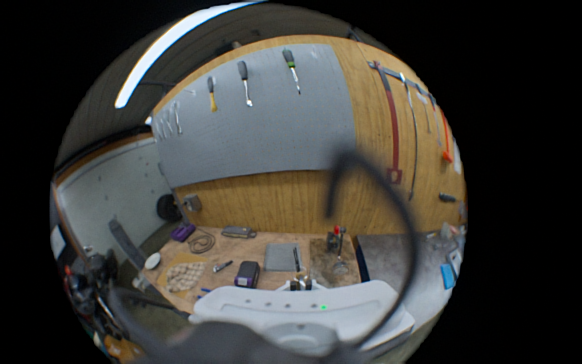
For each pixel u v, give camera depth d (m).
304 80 0.259
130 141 1.868
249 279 0.405
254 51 0.222
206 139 0.505
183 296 0.416
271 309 0.089
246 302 0.102
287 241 0.624
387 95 0.138
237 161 0.549
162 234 2.697
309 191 0.517
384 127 0.244
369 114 0.249
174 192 0.827
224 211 0.749
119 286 1.179
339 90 0.236
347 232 0.551
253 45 0.197
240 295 0.116
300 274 0.151
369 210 0.449
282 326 0.059
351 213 0.494
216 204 0.740
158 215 2.911
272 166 0.490
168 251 0.704
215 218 0.813
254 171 0.527
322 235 0.601
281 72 0.261
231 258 0.592
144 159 2.422
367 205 0.442
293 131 0.388
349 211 0.493
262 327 0.067
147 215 2.699
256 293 0.120
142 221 2.540
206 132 0.507
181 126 0.494
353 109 0.270
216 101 0.388
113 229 0.972
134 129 1.783
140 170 2.368
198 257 0.627
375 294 0.064
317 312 0.075
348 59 0.128
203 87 0.352
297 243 0.588
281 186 0.549
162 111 0.458
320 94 0.287
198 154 0.562
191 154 0.574
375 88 0.162
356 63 0.124
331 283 0.352
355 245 0.572
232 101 0.377
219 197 0.702
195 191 0.742
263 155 0.476
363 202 0.445
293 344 0.052
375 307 0.051
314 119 0.338
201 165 0.594
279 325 0.059
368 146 0.322
